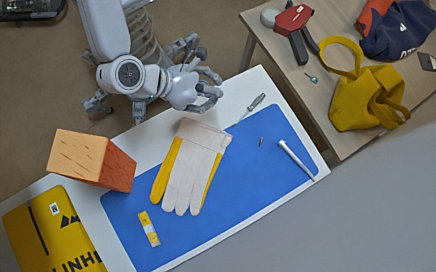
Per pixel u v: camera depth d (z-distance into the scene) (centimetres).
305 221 43.5
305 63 85.8
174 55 148.4
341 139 82.2
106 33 41.9
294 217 51.4
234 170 75.8
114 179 57.9
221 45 176.5
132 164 70.0
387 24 92.1
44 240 63.4
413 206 22.4
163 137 77.2
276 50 88.6
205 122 79.0
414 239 17.1
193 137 75.3
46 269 61.4
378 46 85.2
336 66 88.7
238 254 47.5
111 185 56.5
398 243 18.3
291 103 169.0
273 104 81.2
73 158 49.5
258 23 91.0
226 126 79.0
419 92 88.9
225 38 178.0
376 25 91.7
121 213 71.1
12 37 171.7
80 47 171.4
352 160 76.1
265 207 73.7
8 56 167.6
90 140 50.6
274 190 75.0
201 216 72.3
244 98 81.5
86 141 50.5
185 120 76.7
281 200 74.7
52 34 173.3
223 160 76.3
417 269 13.7
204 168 74.1
